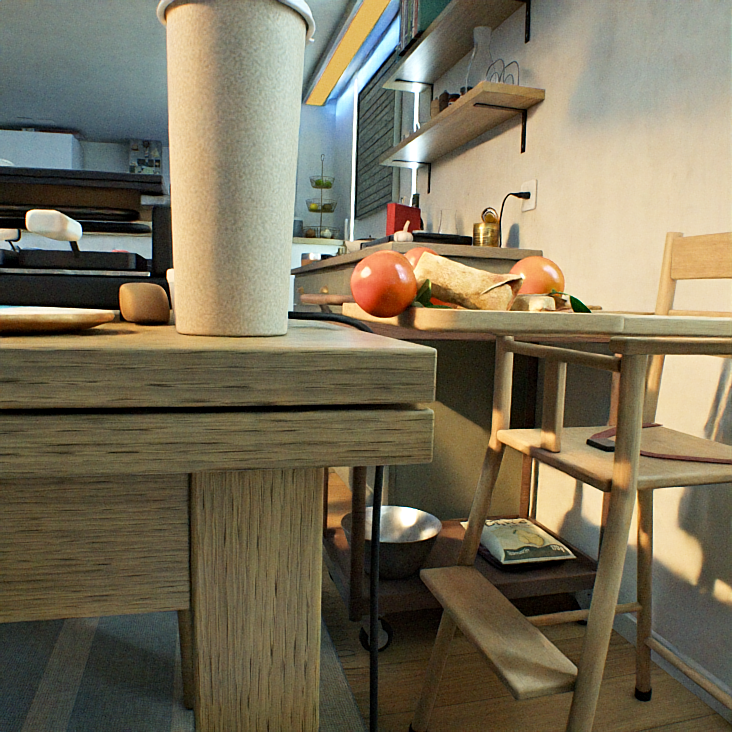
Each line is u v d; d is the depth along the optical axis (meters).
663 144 1.324
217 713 0.333
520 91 1.767
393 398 0.306
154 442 0.279
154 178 0.484
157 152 5.986
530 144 1.878
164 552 0.325
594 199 1.569
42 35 3.491
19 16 3.232
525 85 1.902
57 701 1.130
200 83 0.326
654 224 1.356
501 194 2.065
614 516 0.692
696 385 1.238
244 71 0.325
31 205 0.493
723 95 1.160
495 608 0.872
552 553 1.504
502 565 1.503
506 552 1.487
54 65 3.977
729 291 1.156
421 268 0.665
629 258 1.440
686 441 0.922
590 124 1.580
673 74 1.288
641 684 1.184
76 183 0.470
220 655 0.330
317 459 0.300
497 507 1.892
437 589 0.929
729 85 1.145
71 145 5.504
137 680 1.210
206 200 0.334
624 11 1.437
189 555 0.329
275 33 0.331
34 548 0.308
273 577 0.332
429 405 1.798
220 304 0.341
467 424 1.836
